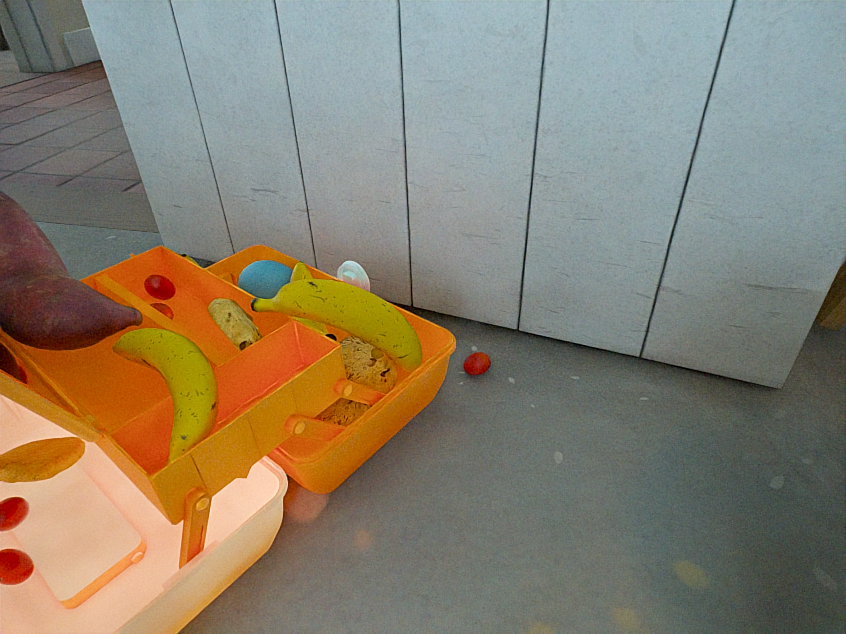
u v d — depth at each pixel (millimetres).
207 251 824
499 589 425
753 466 513
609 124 502
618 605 413
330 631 403
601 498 489
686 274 550
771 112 448
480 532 465
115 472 522
